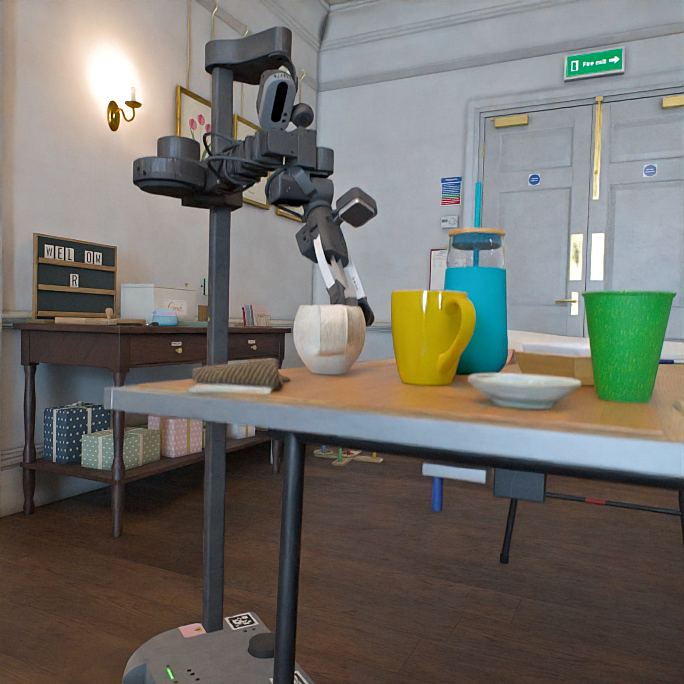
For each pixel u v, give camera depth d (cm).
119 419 225.9
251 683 111.0
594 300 57.5
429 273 438.3
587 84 386.7
